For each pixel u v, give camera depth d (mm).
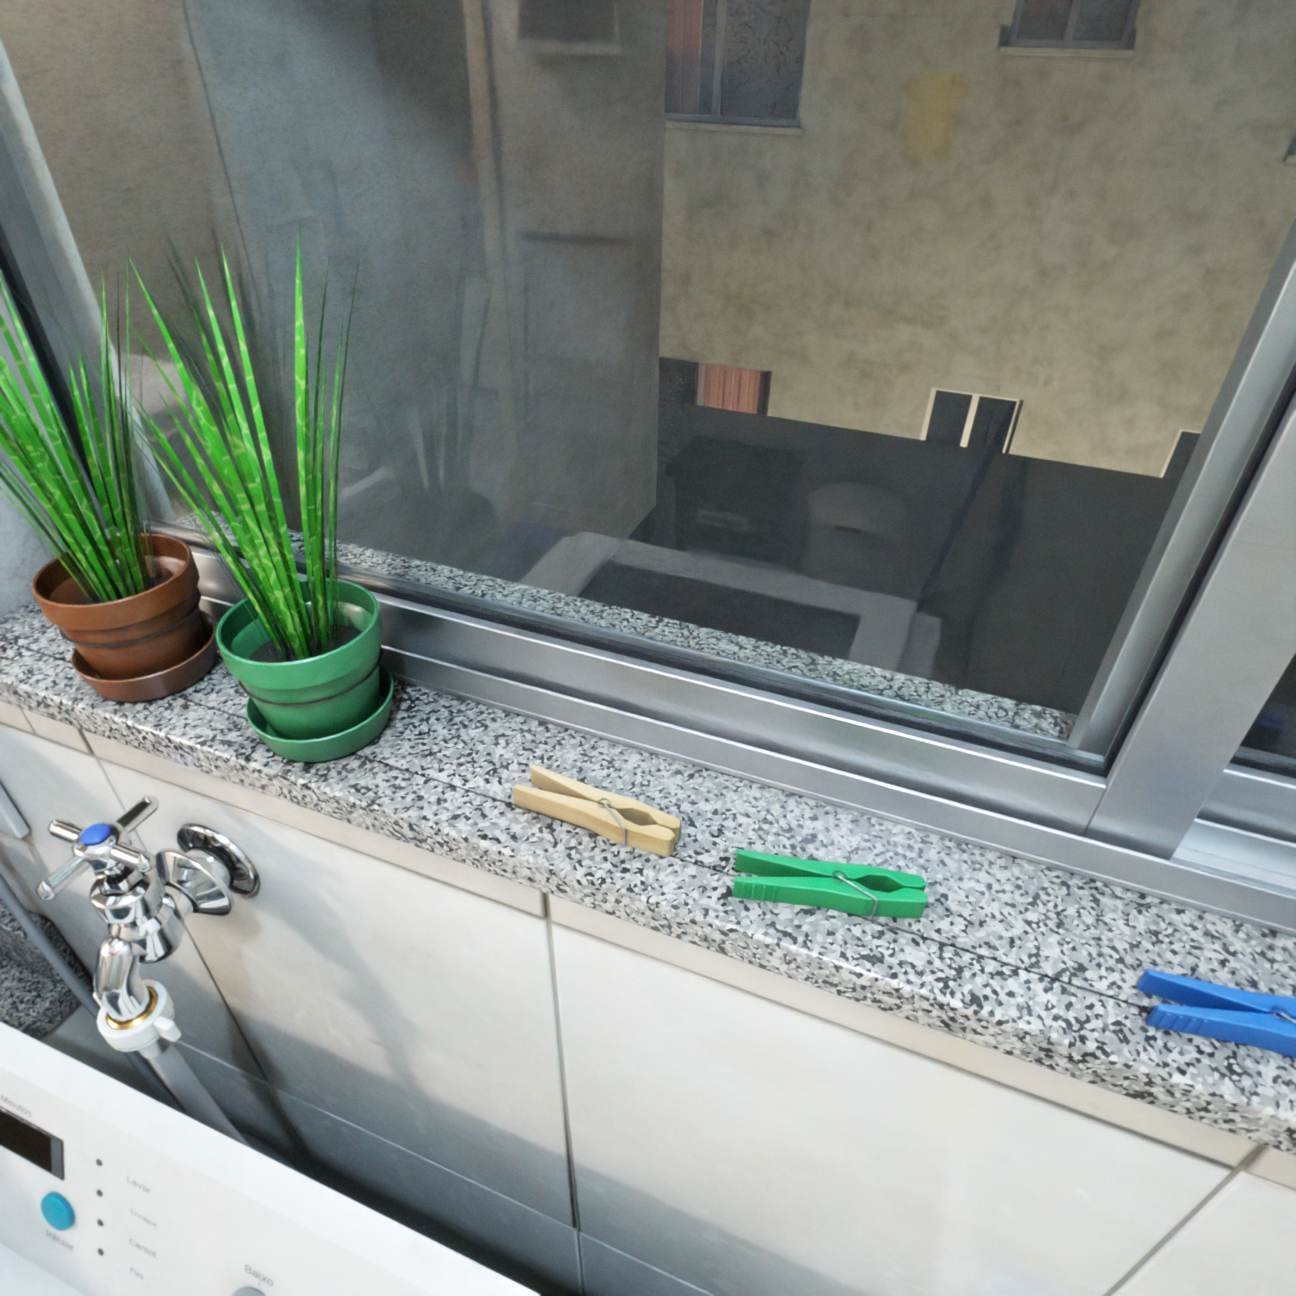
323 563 366
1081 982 299
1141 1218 363
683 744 378
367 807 362
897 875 322
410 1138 671
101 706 409
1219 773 295
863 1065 377
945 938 312
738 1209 514
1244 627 264
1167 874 320
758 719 361
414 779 373
